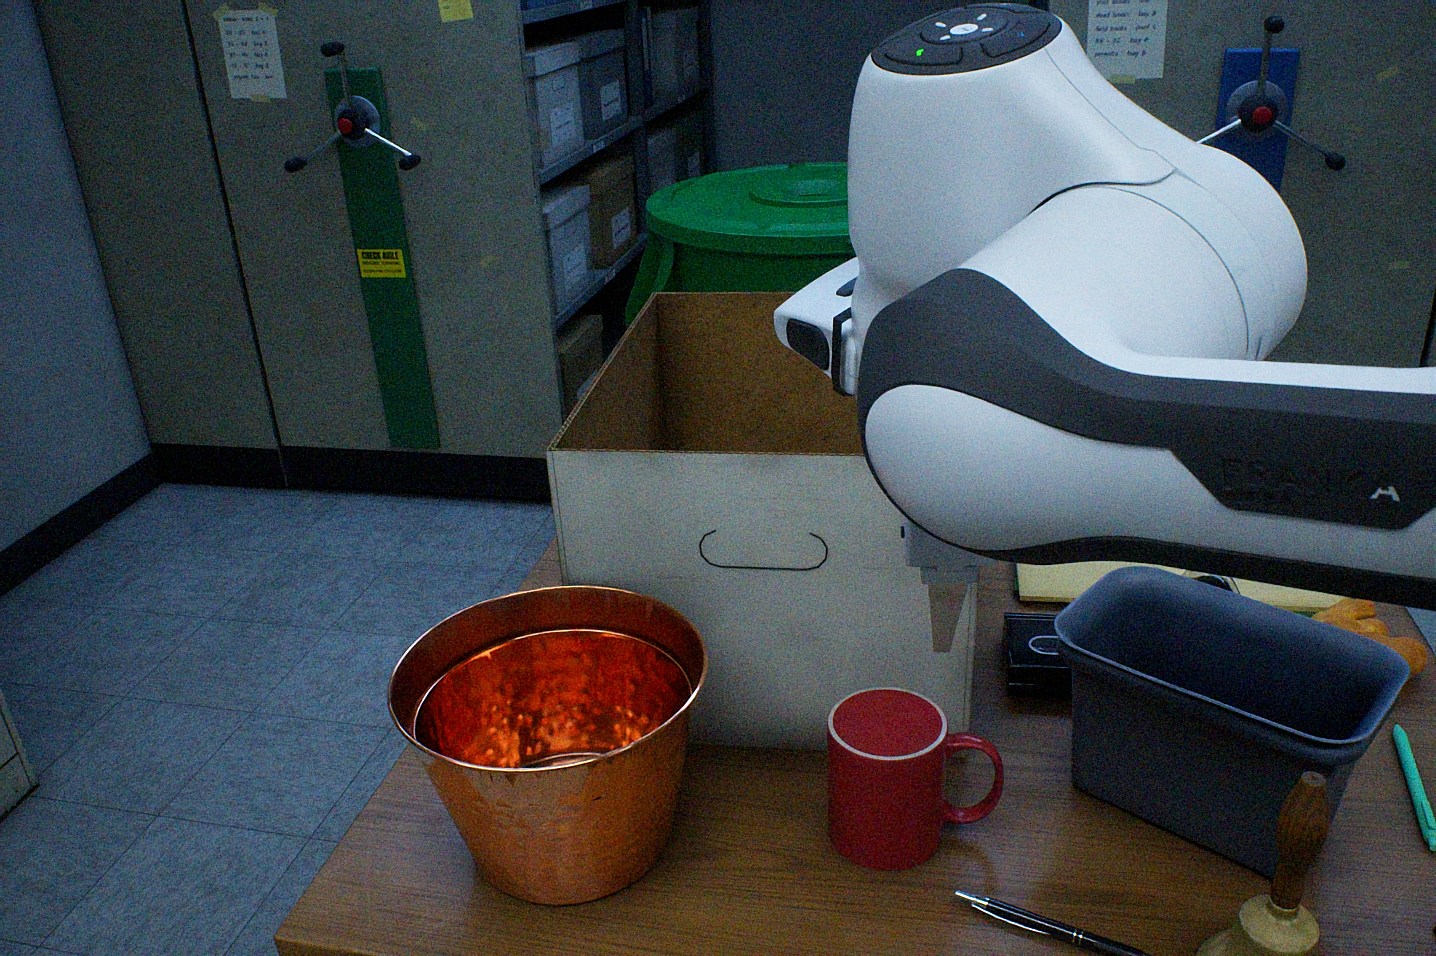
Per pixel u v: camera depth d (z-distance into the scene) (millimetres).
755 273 2131
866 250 462
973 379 341
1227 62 2228
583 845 731
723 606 858
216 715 2271
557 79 2793
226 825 1981
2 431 2716
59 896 1837
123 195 2897
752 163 4455
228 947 1733
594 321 3151
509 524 2959
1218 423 297
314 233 2832
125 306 3044
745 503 817
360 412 3035
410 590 2681
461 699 834
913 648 851
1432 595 286
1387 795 824
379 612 2599
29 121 2736
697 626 869
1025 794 848
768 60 4273
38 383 2818
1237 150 2294
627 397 1046
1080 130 393
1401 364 2428
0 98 2646
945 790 857
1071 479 334
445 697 820
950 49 401
